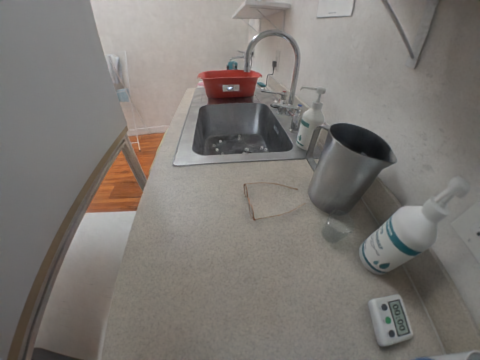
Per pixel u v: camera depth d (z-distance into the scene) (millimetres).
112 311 234
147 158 2046
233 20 1597
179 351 201
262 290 272
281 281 282
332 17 422
